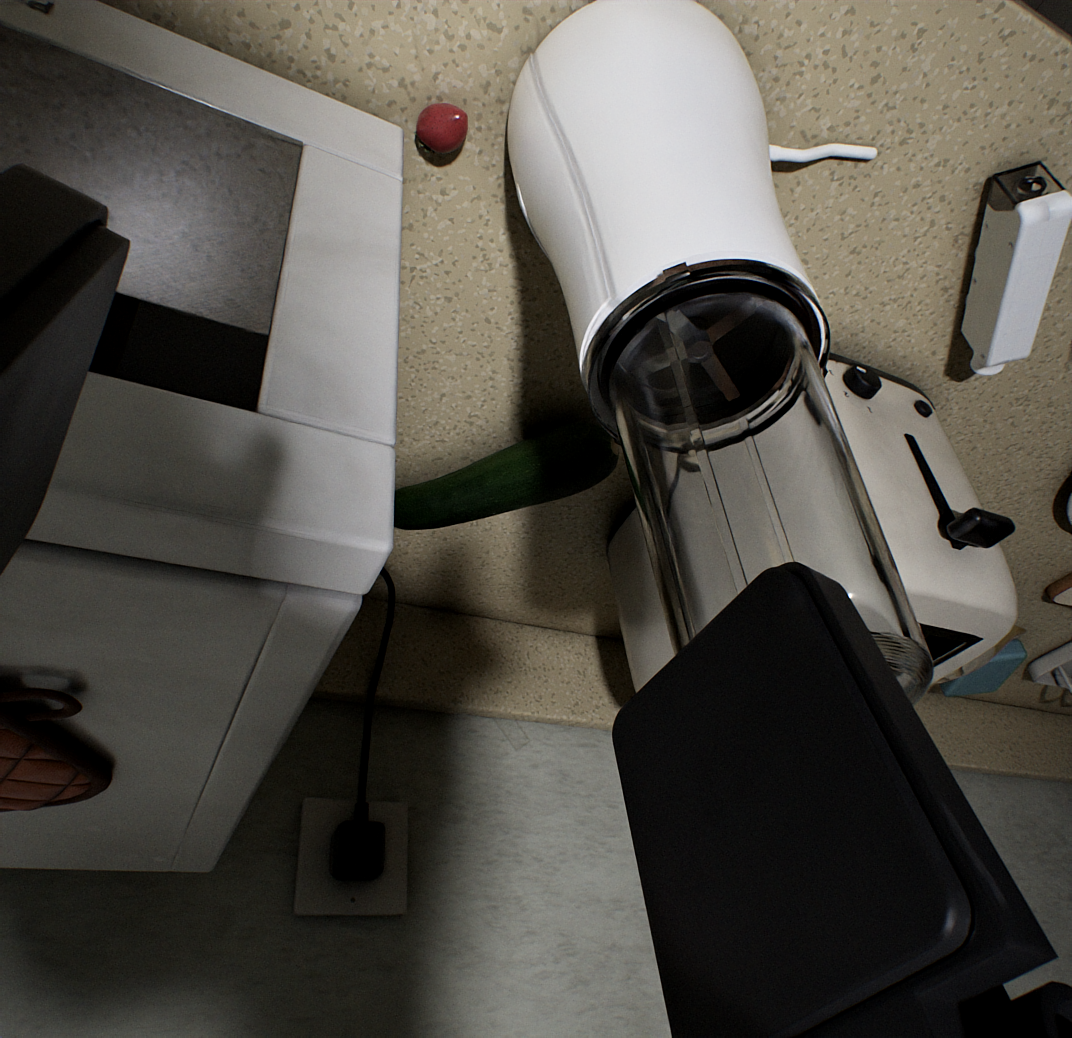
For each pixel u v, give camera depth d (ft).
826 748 0.218
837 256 1.588
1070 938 3.033
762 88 1.309
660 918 0.246
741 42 1.249
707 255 0.875
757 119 1.119
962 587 1.496
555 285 1.584
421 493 1.944
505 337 1.677
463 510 1.912
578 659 2.663
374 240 1.046
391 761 2.234
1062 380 1.936
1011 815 3.296
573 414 1.880
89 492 0.666
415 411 1.826
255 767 1.156
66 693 0.926
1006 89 1.347
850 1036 0.188
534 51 1.232
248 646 0.877
